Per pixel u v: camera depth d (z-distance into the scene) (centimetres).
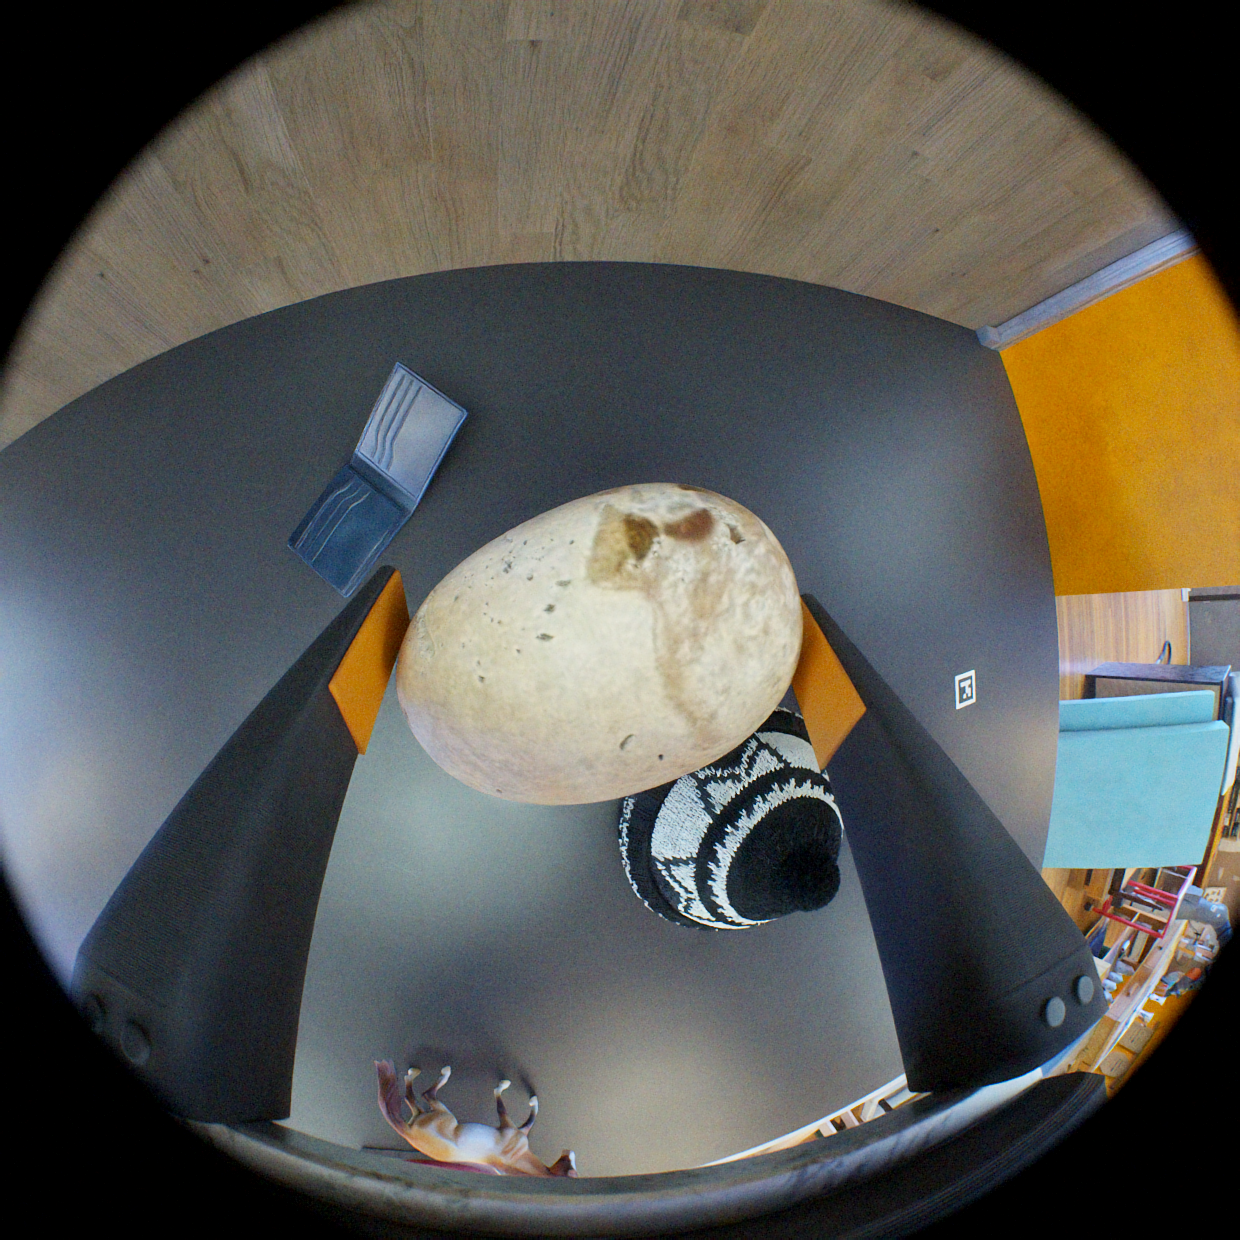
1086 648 188.7
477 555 8.1
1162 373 49.9
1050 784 55.7
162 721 30.6
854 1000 46.6
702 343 42.9
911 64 13.4
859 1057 47.4
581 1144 37.9
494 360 38.5
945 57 11.5
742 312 44.1
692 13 12.4
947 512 49.6
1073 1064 114.4
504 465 38.7
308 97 12.6
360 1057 33.0
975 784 50.5
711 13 12.3
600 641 7.4
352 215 25.9
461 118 19.6
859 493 46.4
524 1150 26.5
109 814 27.6
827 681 8.5
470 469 38.1
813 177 28.7
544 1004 38.1
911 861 5.5
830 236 37.3
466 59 14.4
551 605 7.4
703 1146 41.7
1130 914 188.8
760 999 43.3
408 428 33.6
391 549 36.5
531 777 8.3
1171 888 235.6
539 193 29.7
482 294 38.2
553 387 39.7
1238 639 195.9
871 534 46.6
